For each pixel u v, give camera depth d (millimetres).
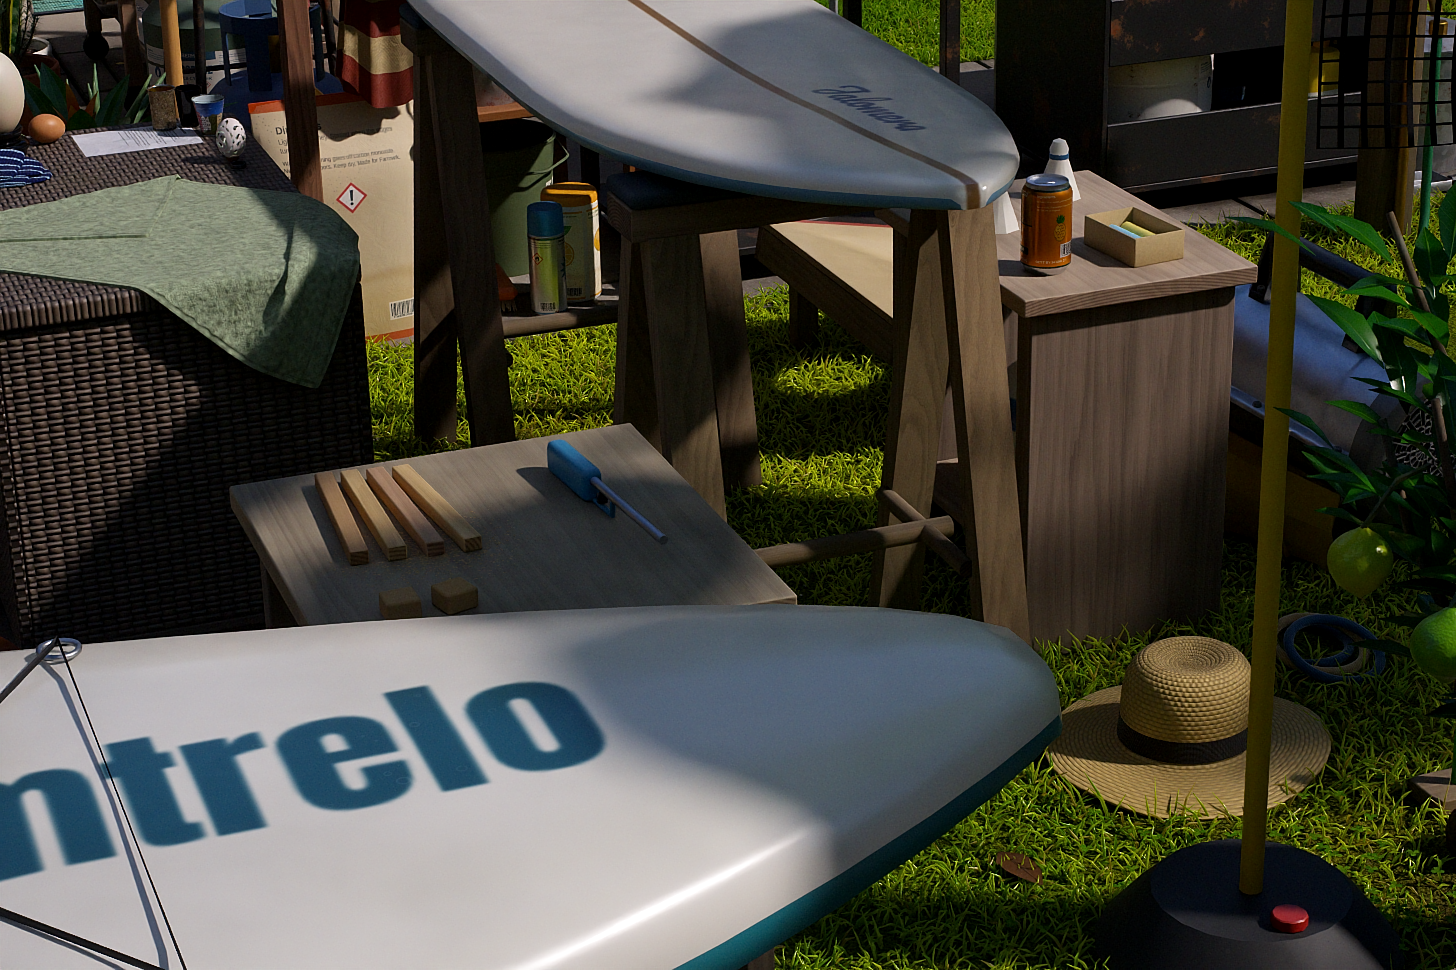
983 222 3504
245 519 2793
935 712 1934
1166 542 3916
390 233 5056
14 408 3762
